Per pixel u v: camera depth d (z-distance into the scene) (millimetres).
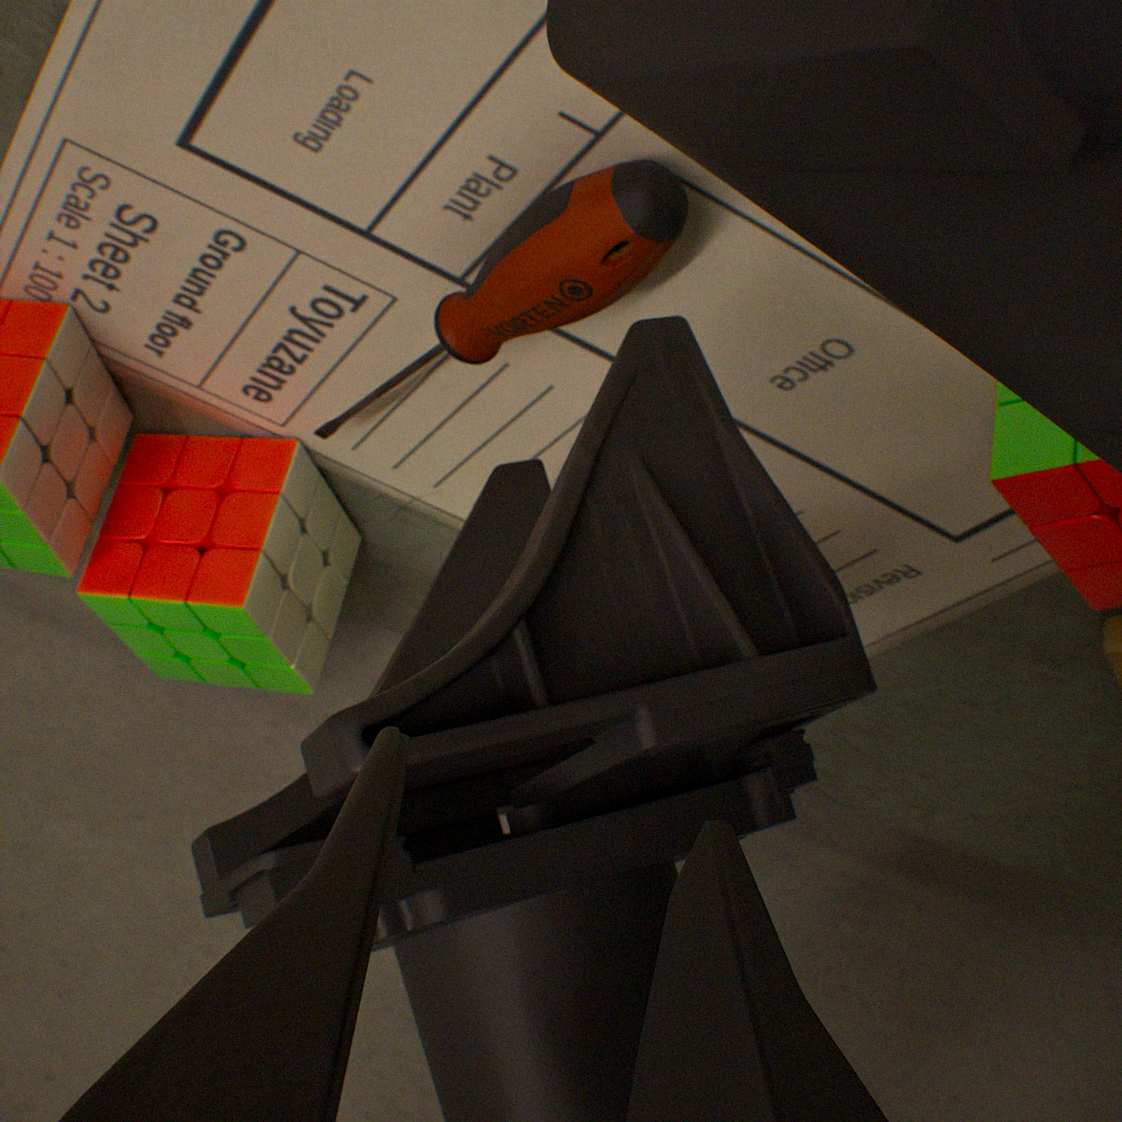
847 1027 621
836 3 87
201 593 449
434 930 294
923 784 599
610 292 343
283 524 463
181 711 548
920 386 389
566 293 344
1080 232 106
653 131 119
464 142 347
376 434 460
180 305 422
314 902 146
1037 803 595
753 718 277
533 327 359
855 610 493
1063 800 588
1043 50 79
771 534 308
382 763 169
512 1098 284
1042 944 679
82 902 510
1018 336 120
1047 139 82
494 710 277
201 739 548
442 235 376
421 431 454
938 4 78
